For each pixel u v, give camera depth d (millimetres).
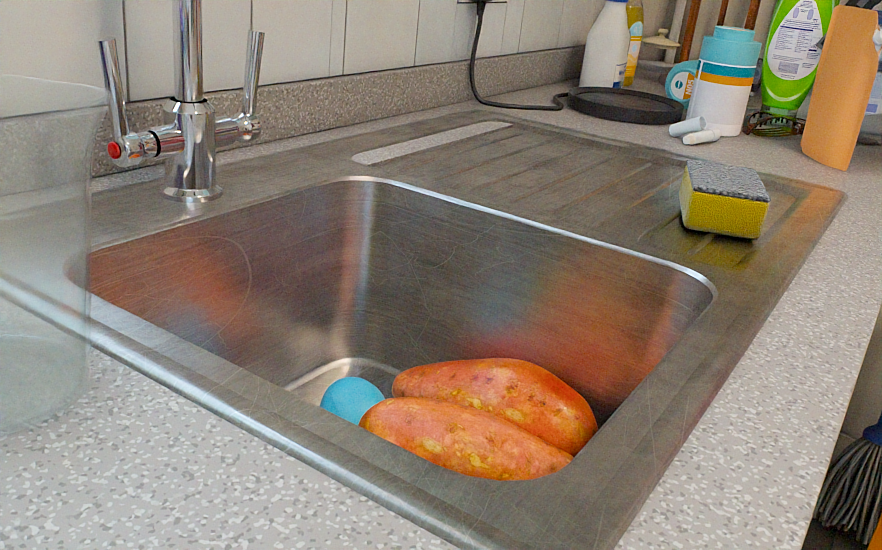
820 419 440
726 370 476
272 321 735
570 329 701
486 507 340
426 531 326
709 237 720
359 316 822
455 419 610
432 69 1099
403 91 1056
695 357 489
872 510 1657
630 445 394
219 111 797
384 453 368
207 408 390
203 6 758
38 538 301
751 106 1395
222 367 424
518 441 612
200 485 338
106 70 575
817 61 1209
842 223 798
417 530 326
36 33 630
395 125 1006
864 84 981
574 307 694
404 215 774
